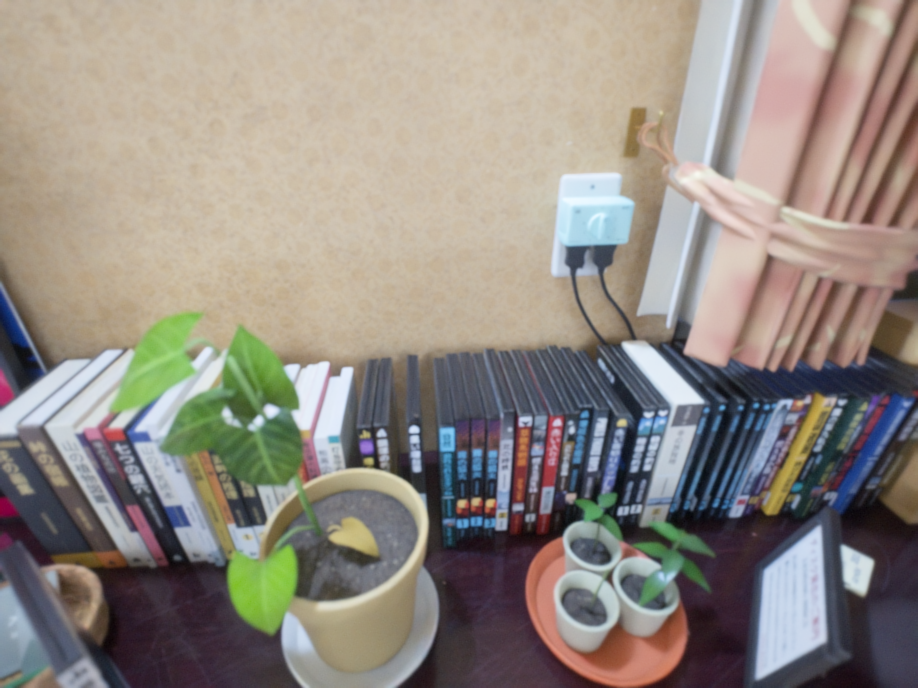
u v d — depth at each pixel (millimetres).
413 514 432
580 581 450
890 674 417
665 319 614
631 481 522
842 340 447
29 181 466
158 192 481
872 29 314
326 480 447
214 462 453
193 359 585
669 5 436
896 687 408
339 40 428
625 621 442
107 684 284
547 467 496
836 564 384
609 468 494
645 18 439
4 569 314
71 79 426
